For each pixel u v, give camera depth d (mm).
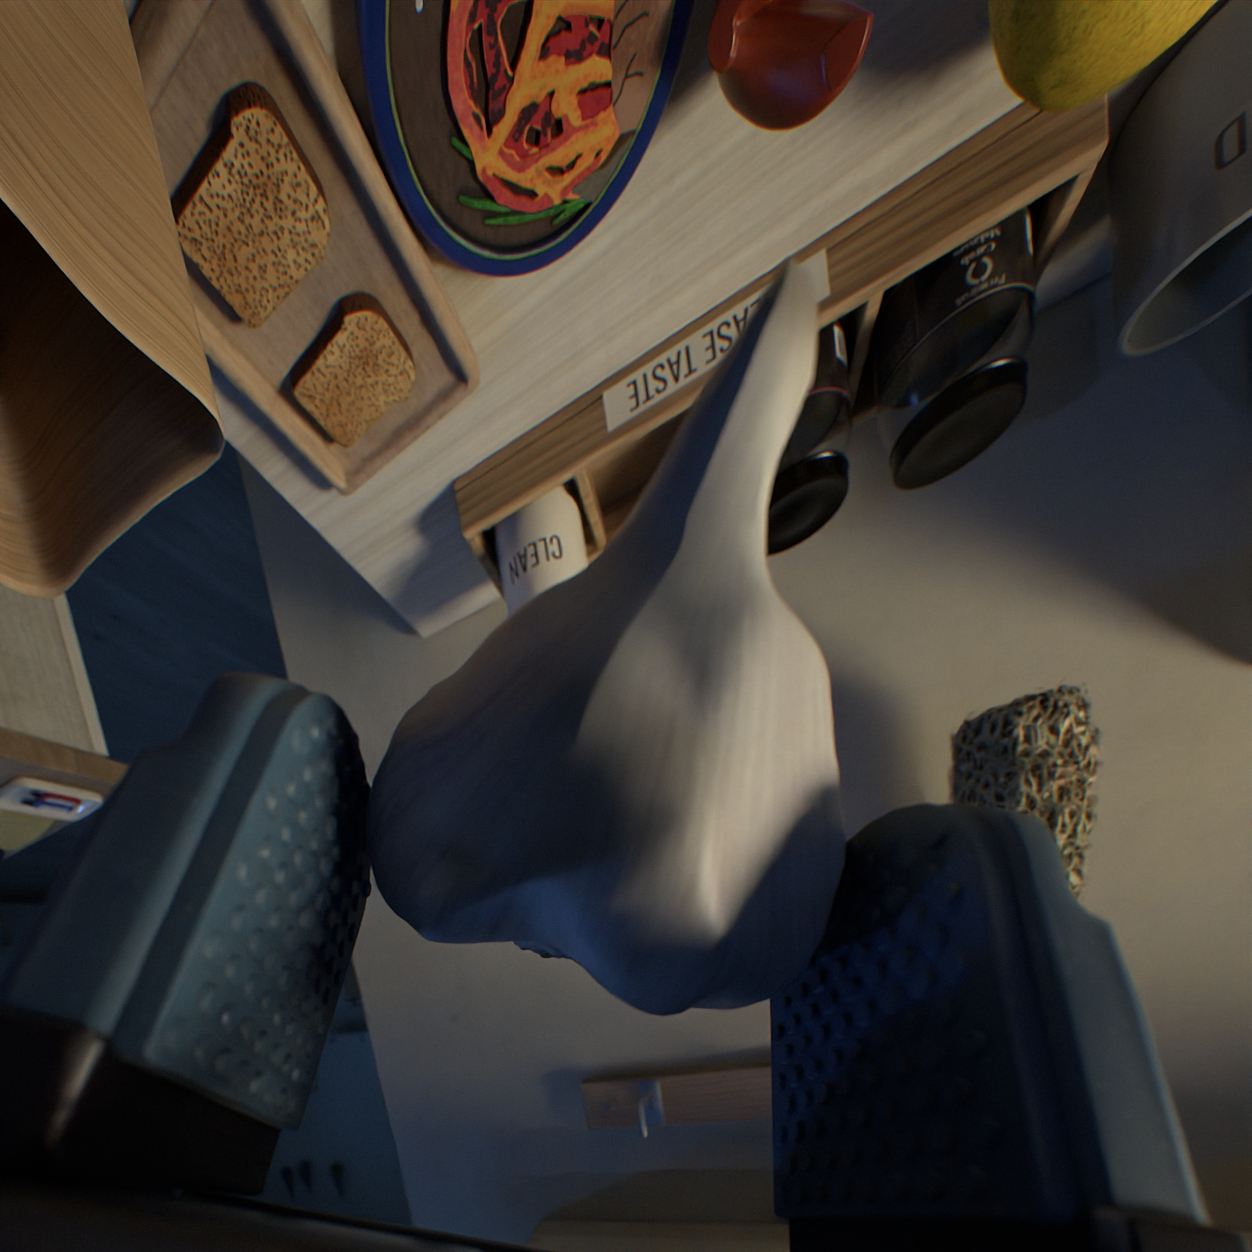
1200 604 325
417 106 200
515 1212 602
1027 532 348
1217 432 311
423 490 364
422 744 61
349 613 546
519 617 58
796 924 63
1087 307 321
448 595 466
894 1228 57
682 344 298
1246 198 224
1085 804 308
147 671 1772
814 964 76
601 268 265
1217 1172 369
